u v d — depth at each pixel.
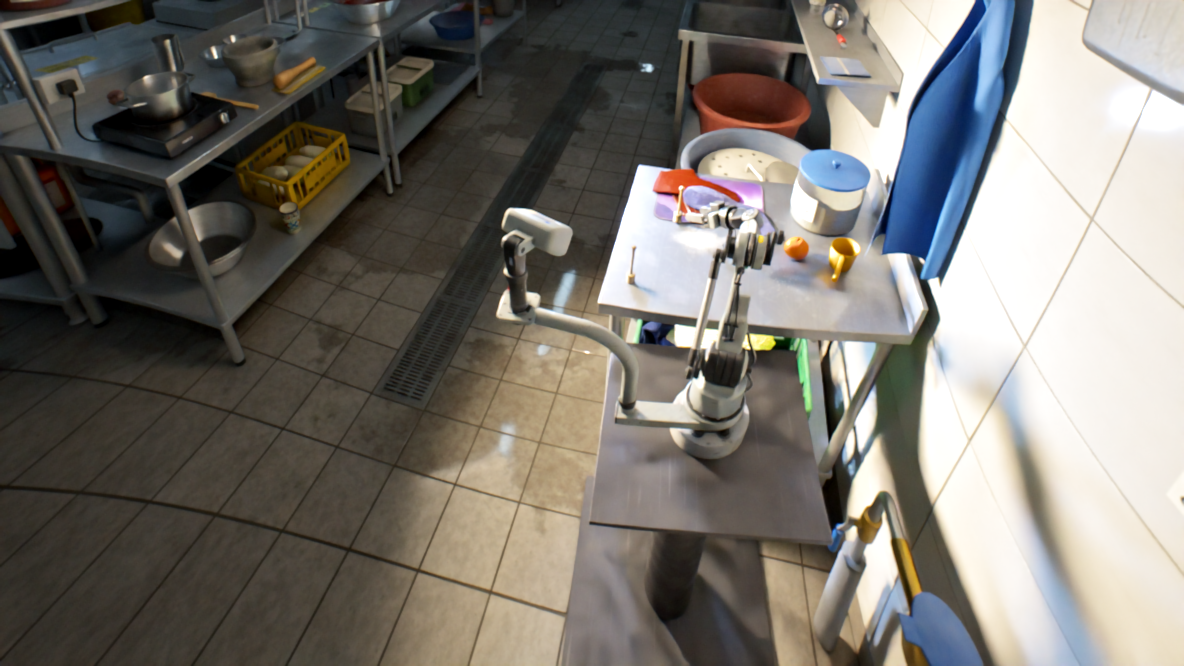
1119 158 0.586
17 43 3.130
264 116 1.698
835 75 1.565
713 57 2.820
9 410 1.480
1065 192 0.682
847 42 1.838
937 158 1.042
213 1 2.463
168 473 1.324
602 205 2.771
